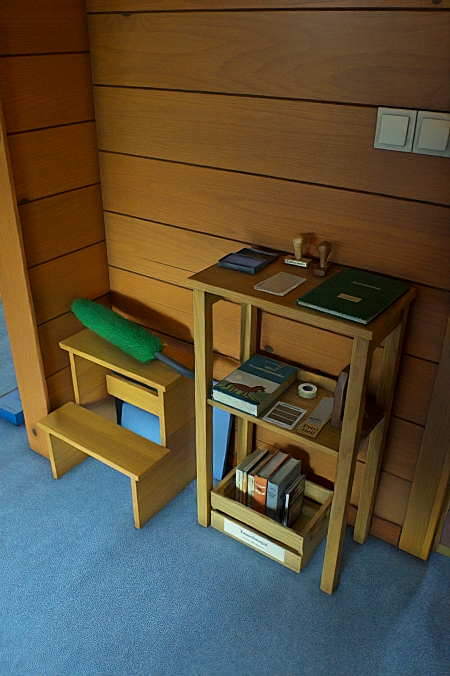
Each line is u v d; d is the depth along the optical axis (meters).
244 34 1.238
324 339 1.428
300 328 1.458
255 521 1.482
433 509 1.419
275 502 1.491
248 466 1.545
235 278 1.255
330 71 1.162
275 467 1.519
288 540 1.436
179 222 1.555
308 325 1.441
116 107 1.526
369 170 1.196
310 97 1.208
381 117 1.131
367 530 1.534
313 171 1.271
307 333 1.451
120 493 1.714
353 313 1.076
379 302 1.119
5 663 1.241
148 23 1.367
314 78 1.187
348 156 1.211
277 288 1.199
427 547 1.475
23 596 1.395
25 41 1.345
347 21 1.104
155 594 1.406
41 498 1.692
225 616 1.353
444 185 1.120
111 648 1.278
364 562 1.493
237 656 1.264
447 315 1.220
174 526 1.602
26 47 1.352
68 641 1.292
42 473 1.787
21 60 1.351
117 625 1.330
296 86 1.216
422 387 1.321
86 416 1.699
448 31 1.010
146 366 1.546
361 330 1.053
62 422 1.673
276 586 1.428
